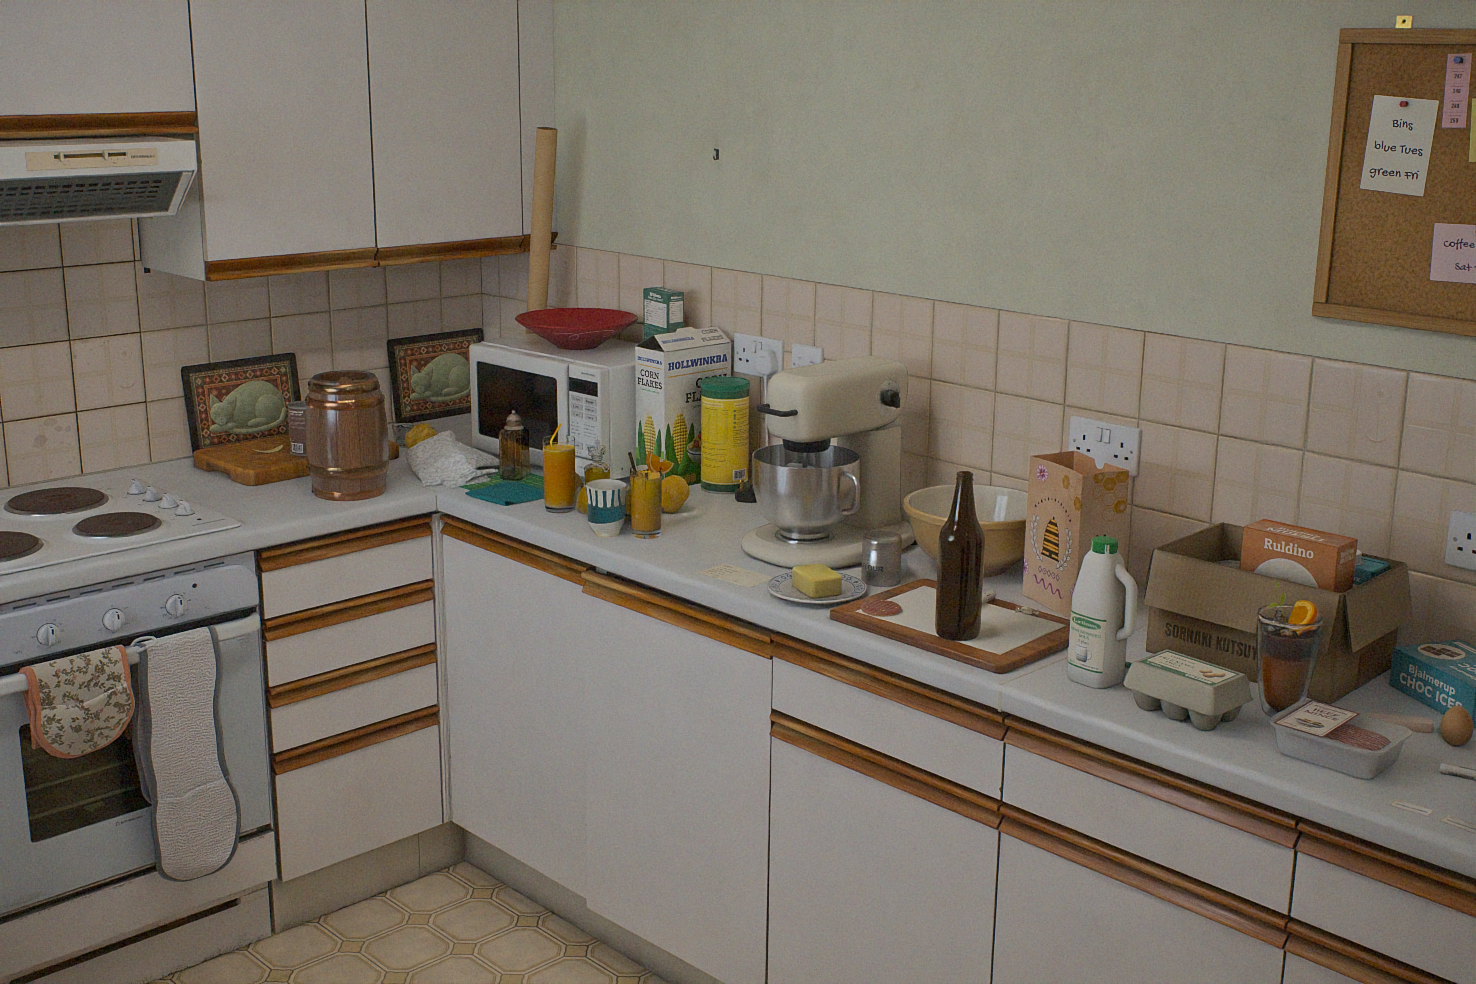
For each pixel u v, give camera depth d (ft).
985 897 8.650
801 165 11.232
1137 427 9.662
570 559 10.765
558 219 13.212
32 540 10.197
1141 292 9.509
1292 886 7.351
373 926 11.789
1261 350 9.009
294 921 11.752
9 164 9.692
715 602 9.699
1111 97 9.430
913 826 8.936
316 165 11.682
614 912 10.984
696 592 9.806
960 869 8.743
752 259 11.724
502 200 12.830
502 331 13.976
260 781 11.159
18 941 10.197
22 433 11.626
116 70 10.586
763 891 9.924
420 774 12.089
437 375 13.858
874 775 9.063
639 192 12.461
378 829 11.923
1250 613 8.227
